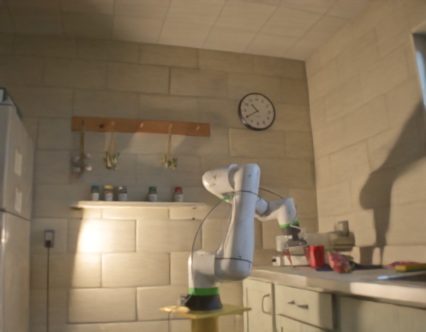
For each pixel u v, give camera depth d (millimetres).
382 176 2102
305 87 2920
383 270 1678
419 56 1868
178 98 2630
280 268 2214
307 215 2713
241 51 2813
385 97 2094
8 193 1615
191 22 2417
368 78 2233
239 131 2701
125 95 2536
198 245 2468
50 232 2247
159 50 2664
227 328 2410
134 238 2373
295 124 2832
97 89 2498
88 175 2373
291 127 2818
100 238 2318
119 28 2451
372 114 2196
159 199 2462
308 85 2914
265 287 2118
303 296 1719
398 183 1976
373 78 2189
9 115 1610
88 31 2465
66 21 2333
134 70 2586
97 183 2379
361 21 2293
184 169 2544
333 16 2363
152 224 2418
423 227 1793
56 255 2230
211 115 2669
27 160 2050
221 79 2745
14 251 1737
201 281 1674
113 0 2155
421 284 1077
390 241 2014
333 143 2579
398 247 1930
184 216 2482
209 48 2757
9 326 1584
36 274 2178
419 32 1877
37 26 2363
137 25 2427
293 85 2895
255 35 2592
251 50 2799
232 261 1588
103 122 2447
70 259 2247
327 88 2662
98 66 2525
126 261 2332
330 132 2617
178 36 2581
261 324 2164
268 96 2819
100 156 2416
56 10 2212
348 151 2414
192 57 2720
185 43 2677
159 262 2383
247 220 1667
